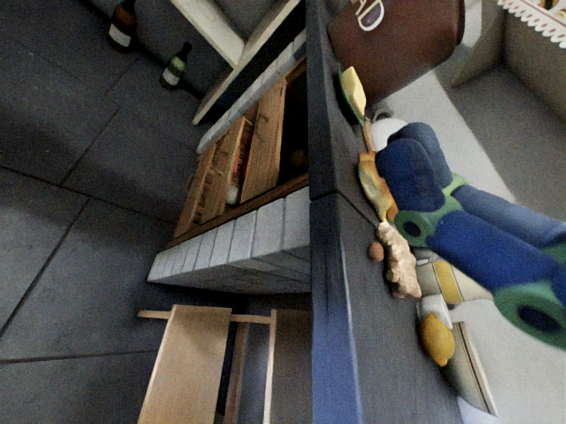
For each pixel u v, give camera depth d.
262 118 0.628
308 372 0.541
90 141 0.716
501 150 0.557
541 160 0.494
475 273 0.051
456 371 0.348
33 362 0.494
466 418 0.415
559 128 0.496
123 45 0.870
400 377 0.218
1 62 0.603
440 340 0.305
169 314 0.586
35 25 0.692
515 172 0.518
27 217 0.554
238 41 0.895
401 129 0.069
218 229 0.484
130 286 0.682
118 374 0.599
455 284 0.413
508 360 0.409
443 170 0.067
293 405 0.471
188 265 0.519
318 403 0.161
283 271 0.446
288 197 0.346
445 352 0.300
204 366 0.567
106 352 0.594
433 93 0.773
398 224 0.069
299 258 0.345
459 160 0.618
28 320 0.506
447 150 0.654
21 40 0.653
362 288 0.210
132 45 0.953
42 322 0.522
